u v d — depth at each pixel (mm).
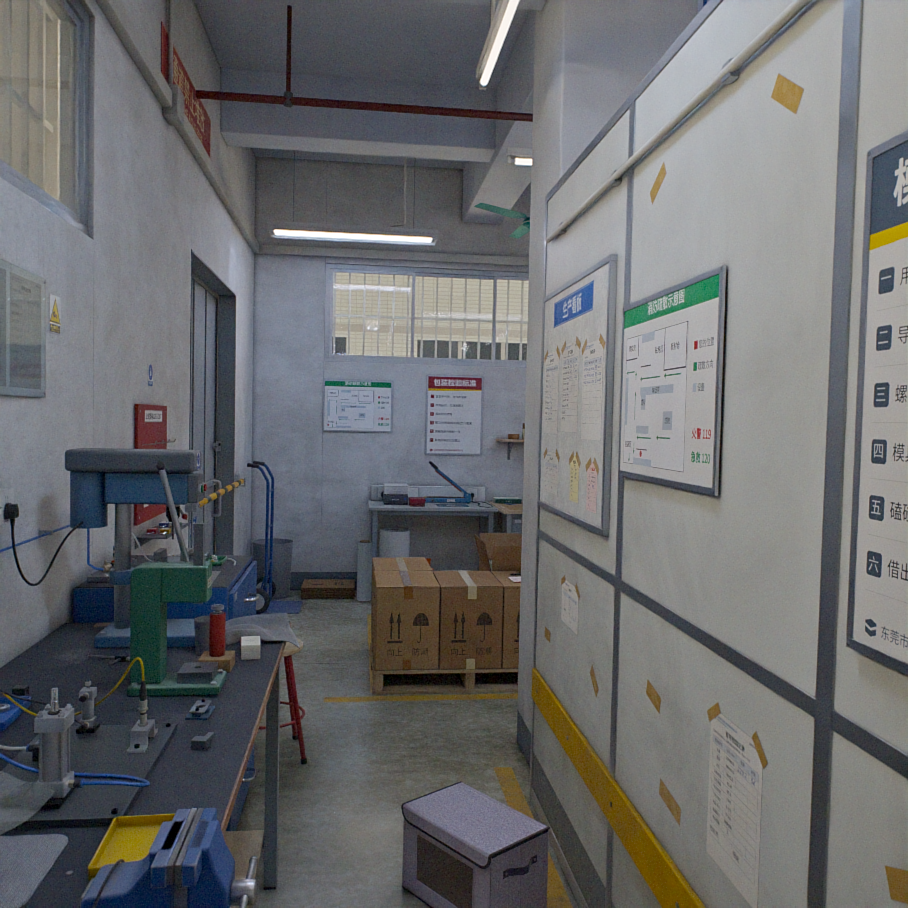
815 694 1253
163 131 3691
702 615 1674
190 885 961
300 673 4764
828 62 1255
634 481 2100
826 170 1255
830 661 1214
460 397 7156
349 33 4639
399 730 3925
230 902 1029
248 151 6429
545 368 3055
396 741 3790
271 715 2556
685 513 1770
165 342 3801
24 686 1870
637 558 2067
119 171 3035
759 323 1457
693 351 1716
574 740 2566
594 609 2431
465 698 4397
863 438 1133
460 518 7209
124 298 3129
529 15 4332
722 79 1578
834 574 1208
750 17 1512
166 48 3699
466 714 4159
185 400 4261
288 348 6964
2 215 2055
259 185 6877
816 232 1280
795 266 1340
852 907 1157
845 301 1193
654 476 1928
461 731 3930
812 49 1300
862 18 1171
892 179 1081
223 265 5360
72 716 1366
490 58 2986
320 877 2654
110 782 1362
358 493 7089
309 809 3113
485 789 3316
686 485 1736
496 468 7230
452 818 2508
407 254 7010
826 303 1249
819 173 1274
